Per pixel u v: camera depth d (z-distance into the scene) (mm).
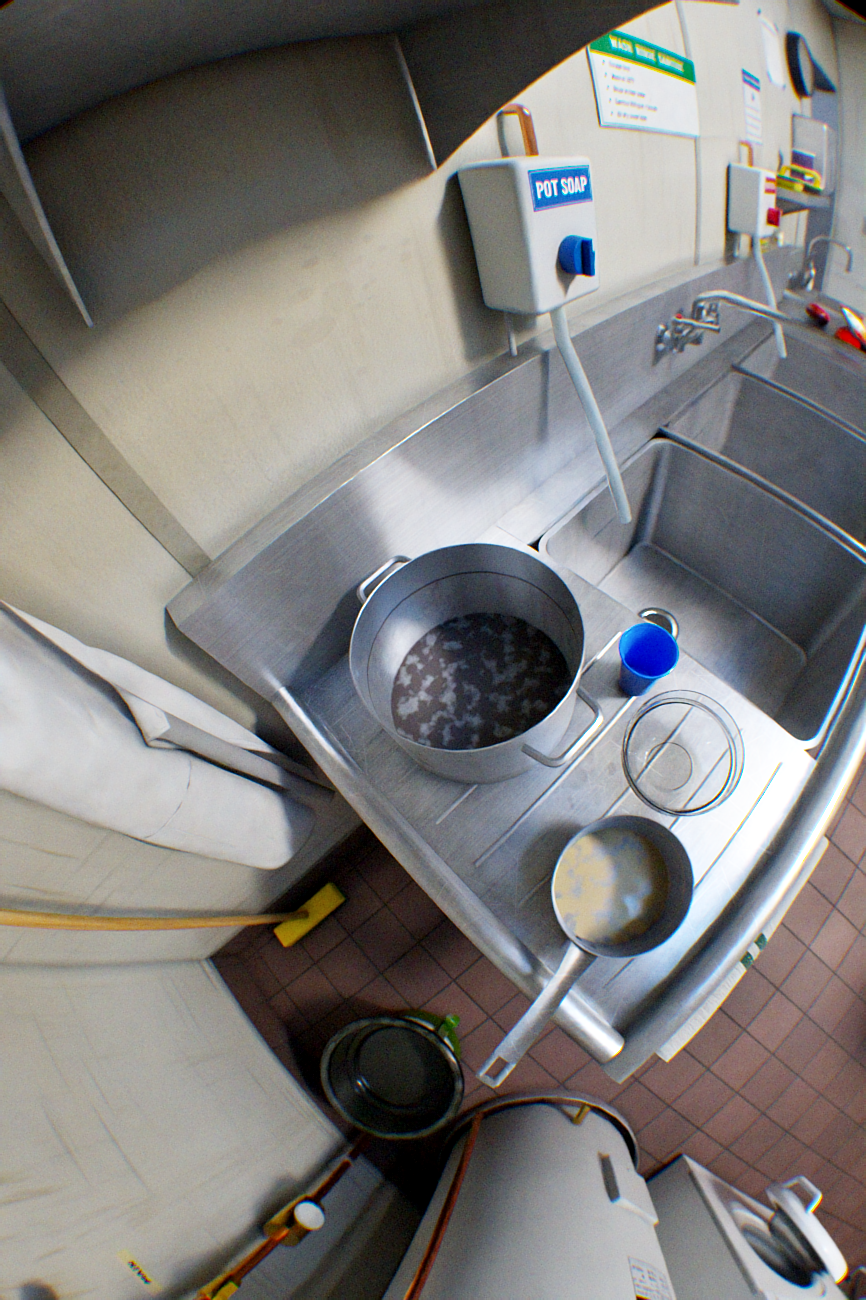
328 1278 325
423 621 617
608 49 184
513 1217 403
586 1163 563
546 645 592
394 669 615
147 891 751
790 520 627
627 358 657
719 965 340
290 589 517
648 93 267
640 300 579
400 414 520
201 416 363
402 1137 742
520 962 397
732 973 404
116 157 141
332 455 497
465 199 334
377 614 533
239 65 120
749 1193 507
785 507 619
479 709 574
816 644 731
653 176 425
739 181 474
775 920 416
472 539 701
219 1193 431
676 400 775
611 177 399
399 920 1265
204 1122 596
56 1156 271
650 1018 343
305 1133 764
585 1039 343
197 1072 725
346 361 424
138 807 438
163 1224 281
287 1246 356
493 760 436
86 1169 291
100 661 396
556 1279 218
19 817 447
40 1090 369
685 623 886
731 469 677
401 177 291
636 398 761
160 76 93
